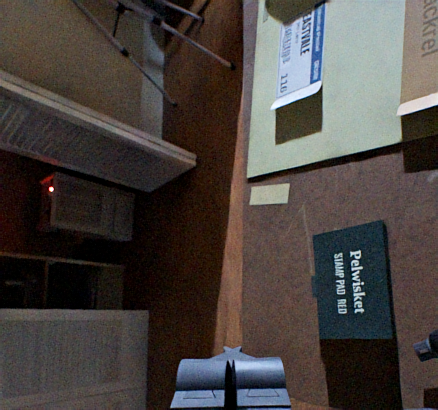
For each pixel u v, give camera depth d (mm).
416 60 330
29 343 1632
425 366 308
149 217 2193
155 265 2109
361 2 374
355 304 340
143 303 2167
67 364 1750
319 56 404
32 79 1656
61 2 1779
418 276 318
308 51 415
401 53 341
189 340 1844
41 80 1685
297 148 416
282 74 440
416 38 332
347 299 346
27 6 1660
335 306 354
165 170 1923
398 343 325
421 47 328
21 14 1638
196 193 1896
